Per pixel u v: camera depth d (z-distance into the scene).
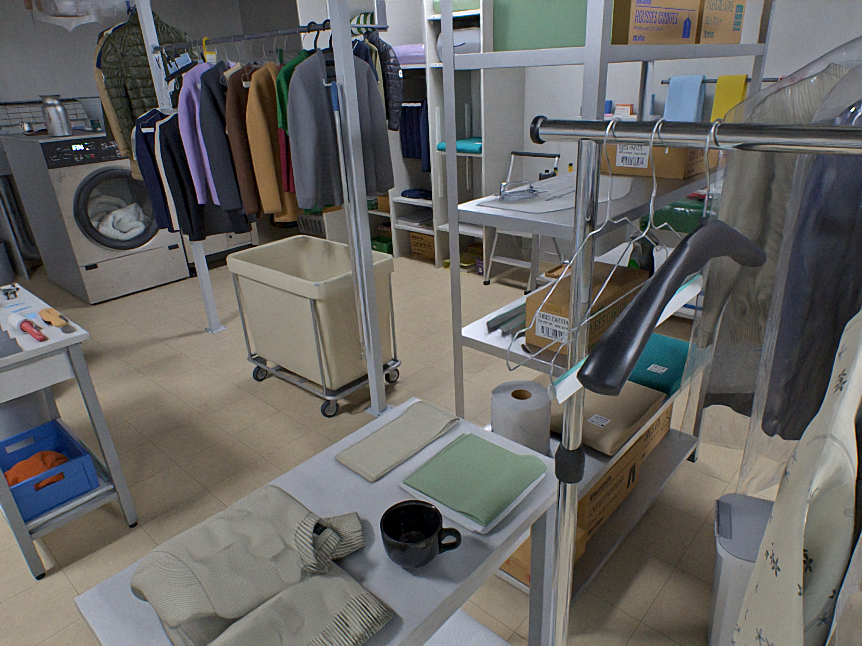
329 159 2.595
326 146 2.578
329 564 1.001
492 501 1.125
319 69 2.454
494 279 5.056
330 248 3.442
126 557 2.274
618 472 2.147
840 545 0.430
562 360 1.544
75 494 2.267
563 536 0.867
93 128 4.689
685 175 1.804
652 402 2.022
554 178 1.914
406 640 0.899
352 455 1.314
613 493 2.165
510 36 1.410
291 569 0.960
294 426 3.072
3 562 2.278
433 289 4.893
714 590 1.769
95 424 2.200
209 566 0.944
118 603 0.981
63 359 2.099
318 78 2.464
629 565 2.129
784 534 0.422
